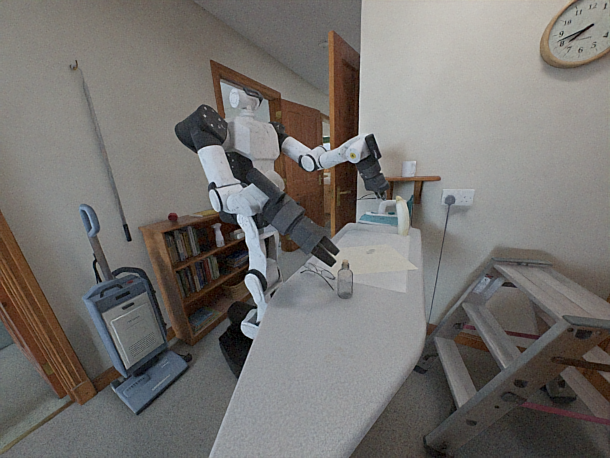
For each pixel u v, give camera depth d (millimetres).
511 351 732
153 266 1366
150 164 1325
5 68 818
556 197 971
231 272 1762
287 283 610
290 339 412
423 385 1136
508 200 1057
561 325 567
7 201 858
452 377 888
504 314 1217
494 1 878
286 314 482
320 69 2643
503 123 981
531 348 617
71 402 1133
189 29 1450
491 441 890
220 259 1758
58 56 938
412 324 432
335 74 1290
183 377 1253
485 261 1183
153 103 1303
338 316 467
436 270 1322
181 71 1433
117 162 1175
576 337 552
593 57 778
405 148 1201
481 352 1306
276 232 1085
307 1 1518
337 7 1593
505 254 1130
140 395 1095
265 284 1057
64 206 1007
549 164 950
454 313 1029
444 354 996
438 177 1063
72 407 1110
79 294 1087
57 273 1008
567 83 854
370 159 799
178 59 1407
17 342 1327
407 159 1213
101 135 1071
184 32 1422
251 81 2001
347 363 356
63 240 1016
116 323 998
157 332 1176
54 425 1030
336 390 314
